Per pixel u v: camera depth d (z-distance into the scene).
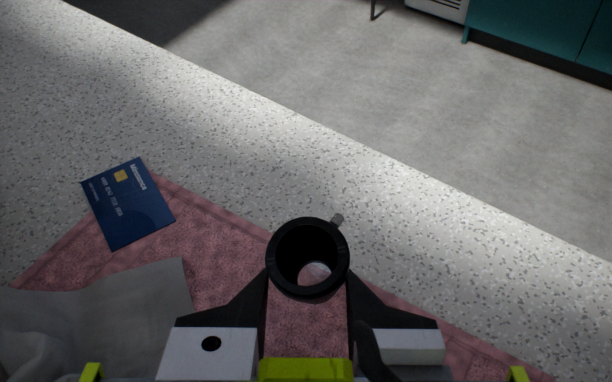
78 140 0.478
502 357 0.331
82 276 0.381
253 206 0.421
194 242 0.396
